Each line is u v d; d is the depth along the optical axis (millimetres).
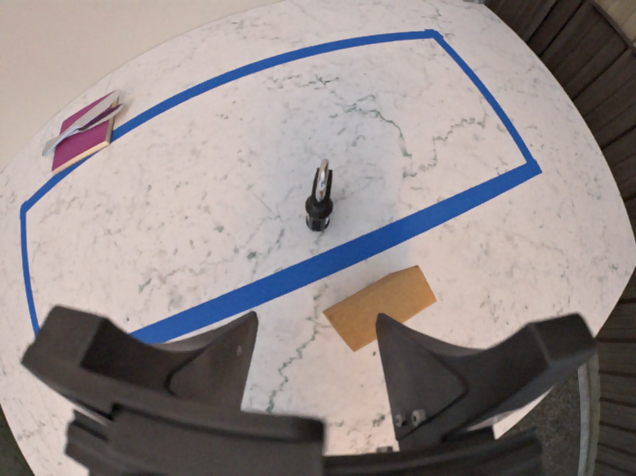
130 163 264
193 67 294
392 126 279
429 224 258
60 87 248
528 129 292
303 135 273
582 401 847
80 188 258
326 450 212
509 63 324
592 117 572
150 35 282
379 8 332
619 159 518
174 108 280
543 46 601
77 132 258
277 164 266
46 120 277
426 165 271
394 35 316
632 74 281
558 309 243
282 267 246
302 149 270
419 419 74
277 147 270
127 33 252
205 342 86
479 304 243
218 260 246
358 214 258
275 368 228
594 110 545
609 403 656
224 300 239
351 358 232
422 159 272
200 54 300
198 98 283
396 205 261
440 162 272
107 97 253
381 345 135
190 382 67
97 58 256
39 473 153
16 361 202
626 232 271
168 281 240
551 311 242
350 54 302
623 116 418
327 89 287
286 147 270
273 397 222
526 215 265
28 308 222
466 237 256
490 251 254
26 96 204
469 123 286
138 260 243
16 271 231
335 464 58
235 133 272
